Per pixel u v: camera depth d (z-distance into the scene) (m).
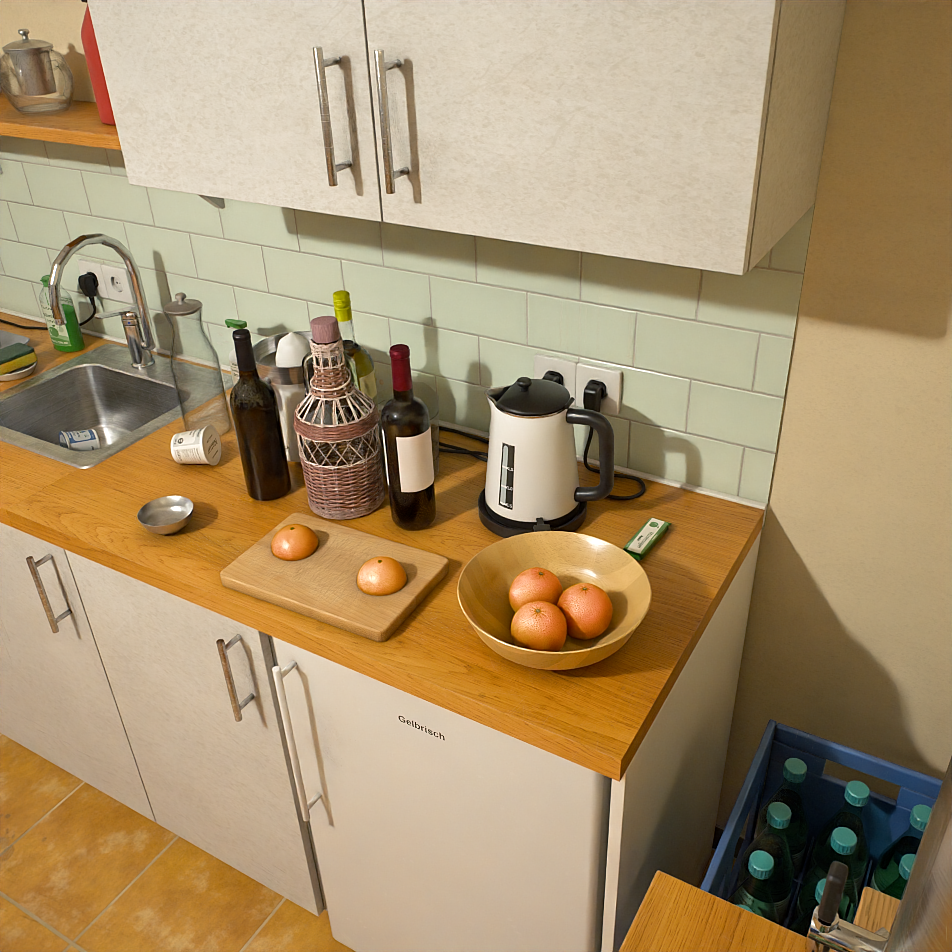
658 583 1.379
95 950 1.870
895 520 1.445
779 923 1.441
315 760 1.522
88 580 1.623
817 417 1.430
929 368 1.310
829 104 1.208
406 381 1.389
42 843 2.090
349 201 1.277
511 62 1.063
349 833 1.582
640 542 1.438
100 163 1.976
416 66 1.127
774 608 1.641
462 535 1.500
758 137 0.966
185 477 1.682
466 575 1.283
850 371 1.370
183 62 1.310
